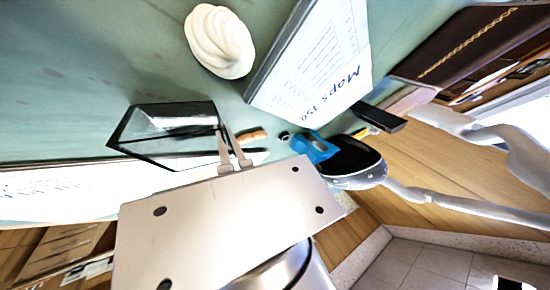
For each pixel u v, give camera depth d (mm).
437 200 457
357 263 1842
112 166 156
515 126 407
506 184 1131
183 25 80
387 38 152
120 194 227
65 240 1144
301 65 116
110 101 102
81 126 111
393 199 2038
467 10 148
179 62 97
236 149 116
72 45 71
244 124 196
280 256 62
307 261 67
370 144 2072
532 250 1120
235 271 57
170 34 82
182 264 54
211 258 57
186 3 73
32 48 67
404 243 1982
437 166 1476
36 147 112
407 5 125
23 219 180
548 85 918
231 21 75
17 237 1069
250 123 200
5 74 72
